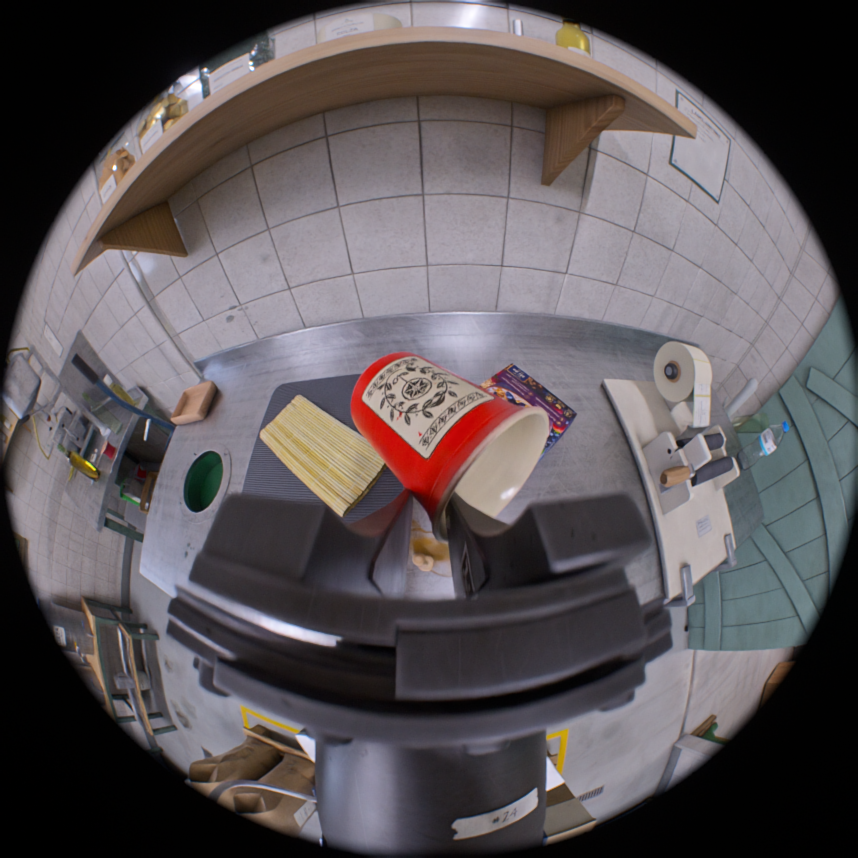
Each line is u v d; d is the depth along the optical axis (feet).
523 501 1.119
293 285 1.424
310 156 0.680
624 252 1.154
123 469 3.144
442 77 0.247
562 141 0.499
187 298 1.211
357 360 1.690
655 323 1.636
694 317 1.438
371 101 0.438
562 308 1.676
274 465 1.248
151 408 2.259
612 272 1.324
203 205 0.665
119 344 1.185
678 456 0.851
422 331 1.760
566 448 1.257
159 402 2.188
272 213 0.932
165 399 2.165
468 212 1.106
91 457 1.216
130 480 2.387
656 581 0.782
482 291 1.599
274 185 0.773
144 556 0.820
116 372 1.465
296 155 0.646
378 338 1.790
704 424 0.903
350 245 1.251
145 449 3.423
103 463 1.253
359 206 1.033
